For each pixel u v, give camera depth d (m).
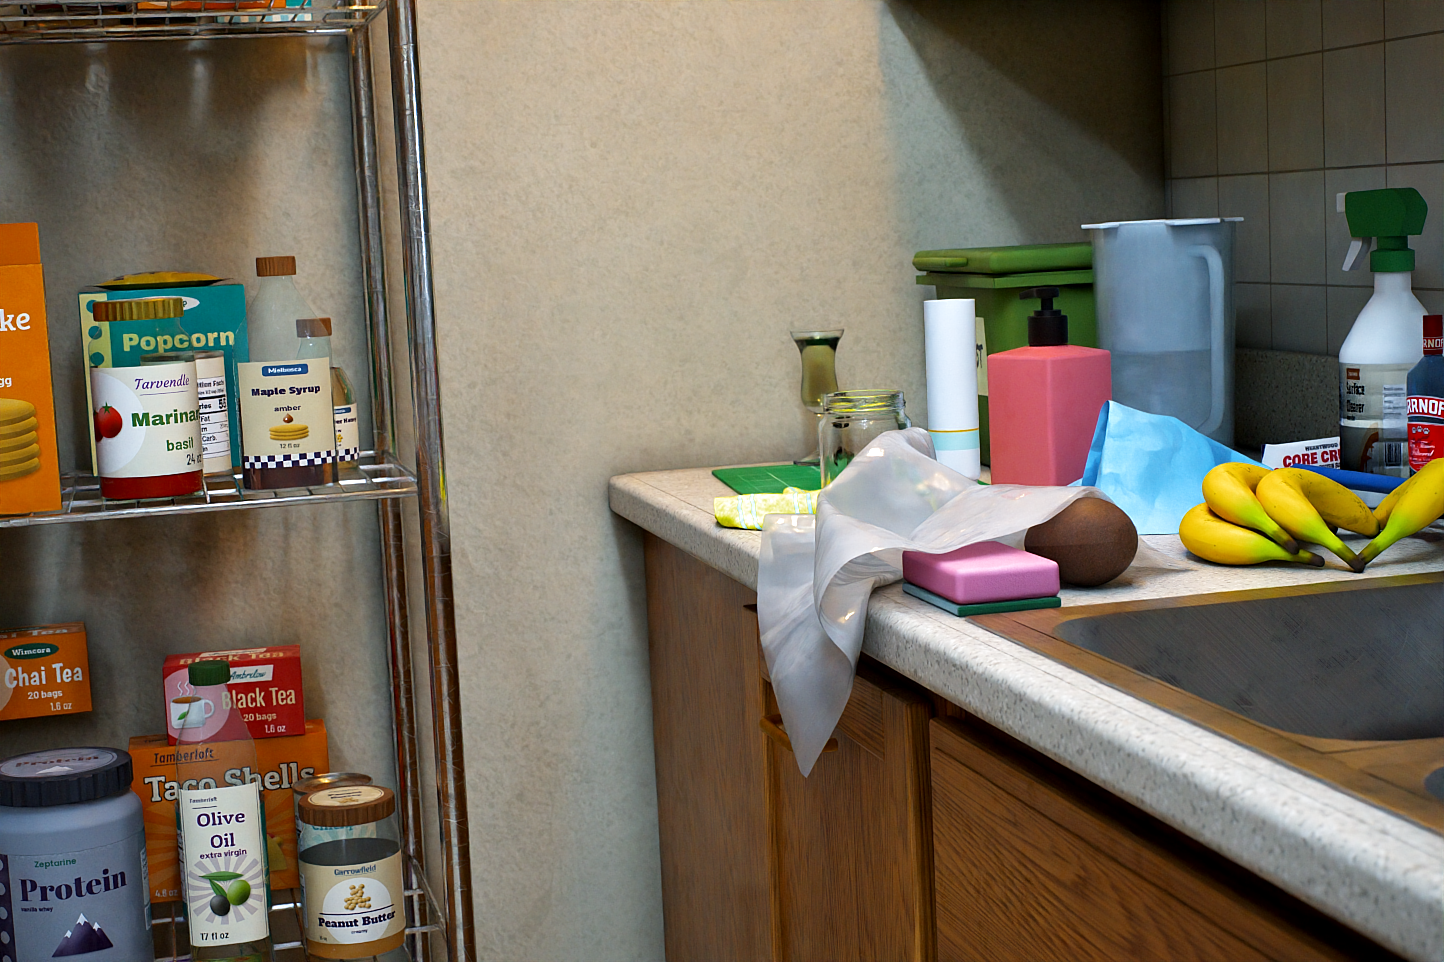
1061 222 2.407
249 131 2.192
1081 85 2.397
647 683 2.347
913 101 2.353
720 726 2.059
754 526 1.851
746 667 1.868
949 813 1.395
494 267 2.264
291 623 2.251
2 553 2.176
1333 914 0.910
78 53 2.146
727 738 2.036
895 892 1.519
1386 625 1.435
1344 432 1.818
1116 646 1.391
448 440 2.270
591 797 2.345
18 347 1.823
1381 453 1.790
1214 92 2.303
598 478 2.312
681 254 2.309
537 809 2.332
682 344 2.319
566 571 2.314
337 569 2.256
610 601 2.328
